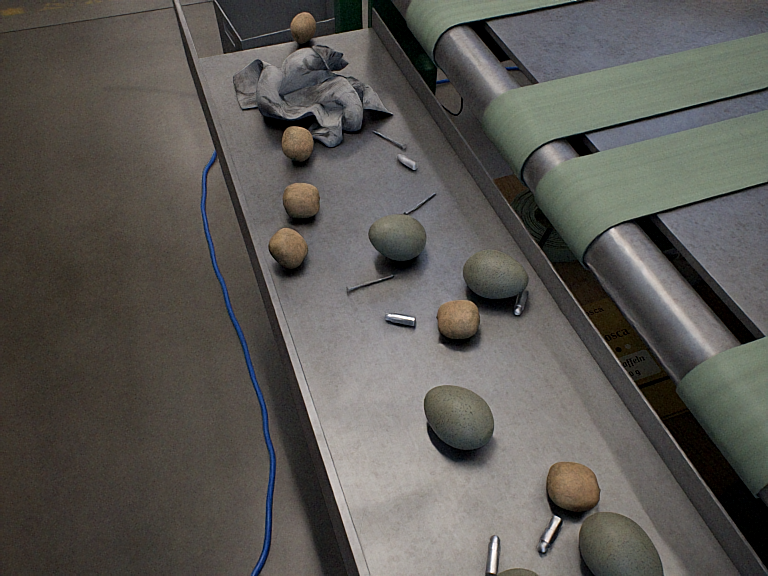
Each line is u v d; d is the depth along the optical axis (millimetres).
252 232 700
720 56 921
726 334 628
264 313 1629
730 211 731
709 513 629
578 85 876
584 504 621
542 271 822
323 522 1303
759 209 734
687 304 648
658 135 816
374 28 1206
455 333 751
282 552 1266
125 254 1750
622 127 826
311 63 1020
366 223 895
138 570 1245
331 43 1182
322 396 724
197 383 1501
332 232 884
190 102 2181
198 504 1324
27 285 1680
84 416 1447
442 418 655
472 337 776
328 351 762
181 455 1390
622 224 718
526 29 973
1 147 2023
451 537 629
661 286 665
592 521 591
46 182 1926
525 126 828
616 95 862
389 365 750
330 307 803
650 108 845
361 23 1709
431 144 1004
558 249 1409
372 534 630
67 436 1417
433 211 911
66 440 1411
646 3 1022
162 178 1943
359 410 714
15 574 1241
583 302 1370
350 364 751
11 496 1334
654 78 887
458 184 947
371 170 965
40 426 1432
